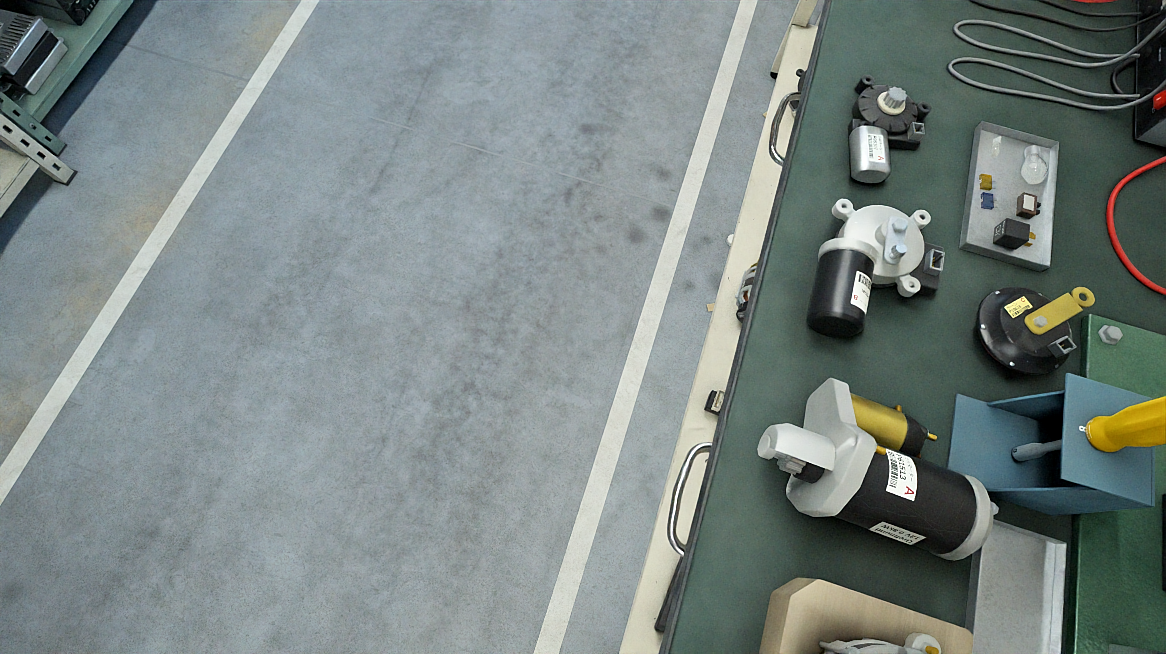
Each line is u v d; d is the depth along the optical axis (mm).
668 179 1708
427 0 1902
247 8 1871
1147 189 726
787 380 634
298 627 1307
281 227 1625
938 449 615
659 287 1596
